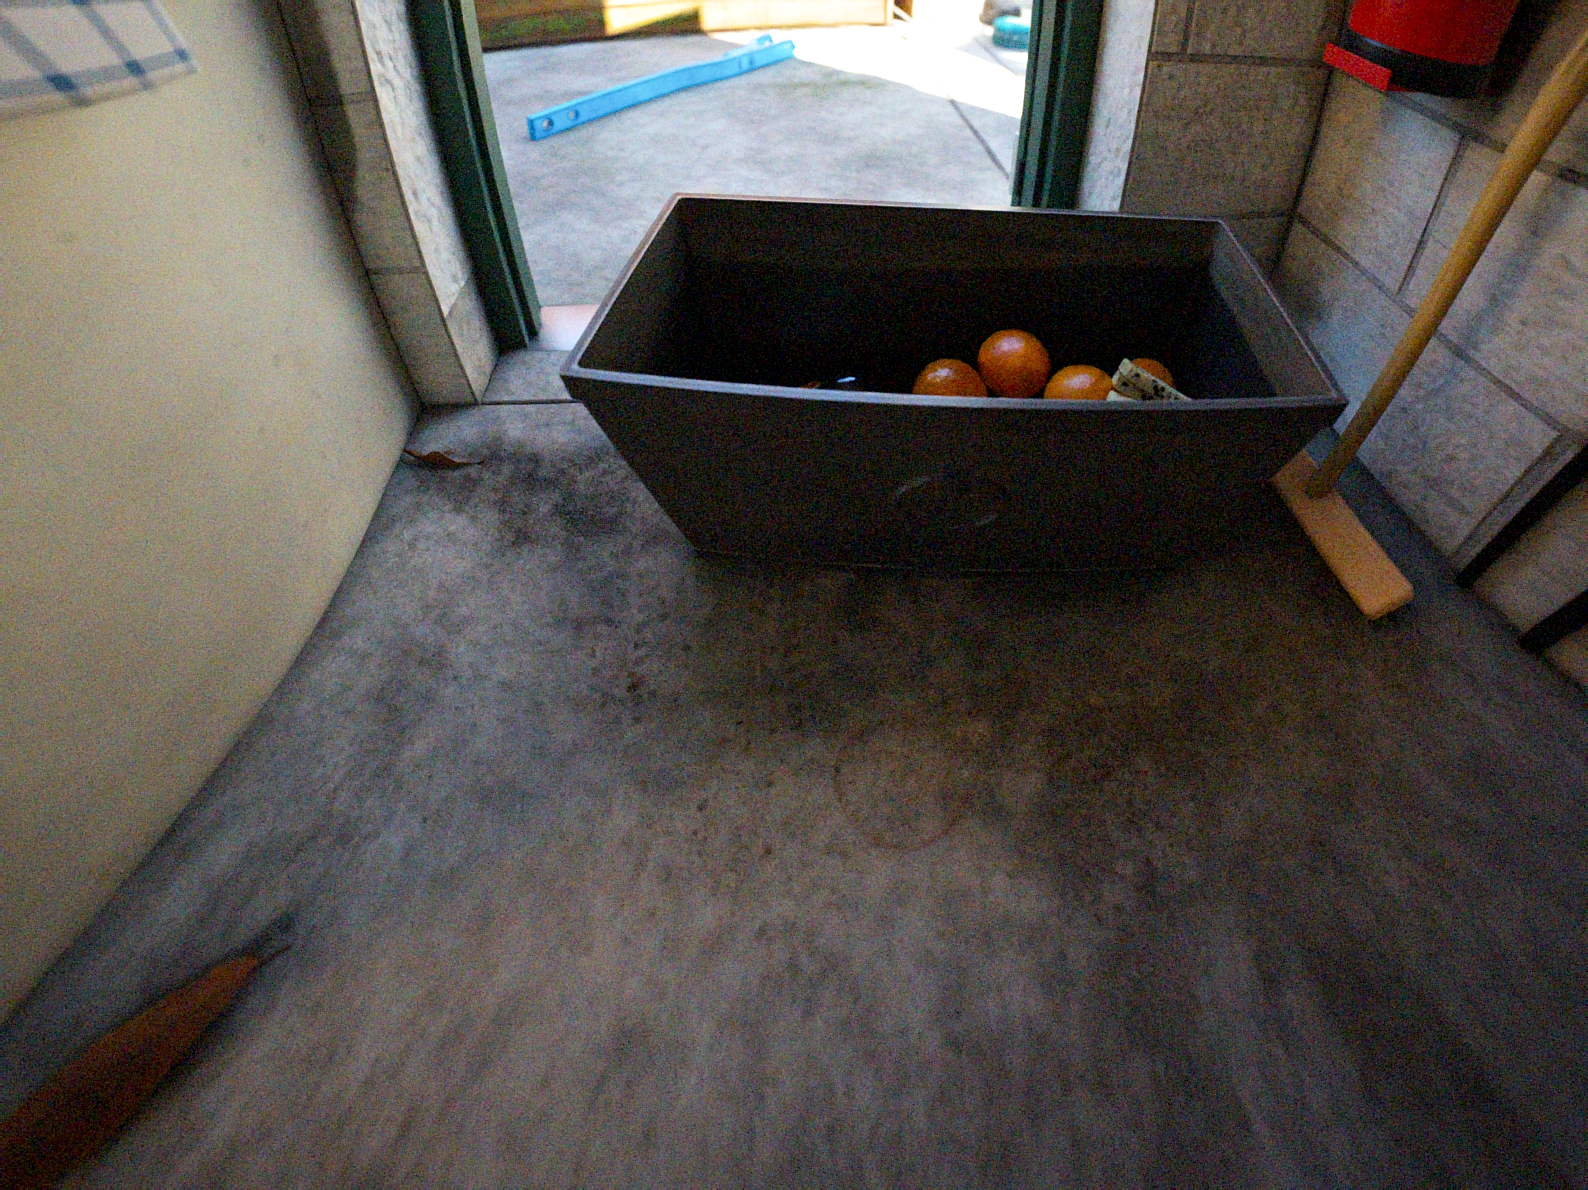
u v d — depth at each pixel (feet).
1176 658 1.862
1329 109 2.668
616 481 2.501
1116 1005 1.219
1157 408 1.529
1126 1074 1.167
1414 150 2.214
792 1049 1.168
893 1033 1.182
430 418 2.691
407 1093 1.171
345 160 2.163
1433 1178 1.158
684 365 2.297
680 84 6.525
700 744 1.640
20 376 1.200
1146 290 2.434
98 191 1.316
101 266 1.313
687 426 1.689
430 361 2.646
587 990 1.224
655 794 1.508
